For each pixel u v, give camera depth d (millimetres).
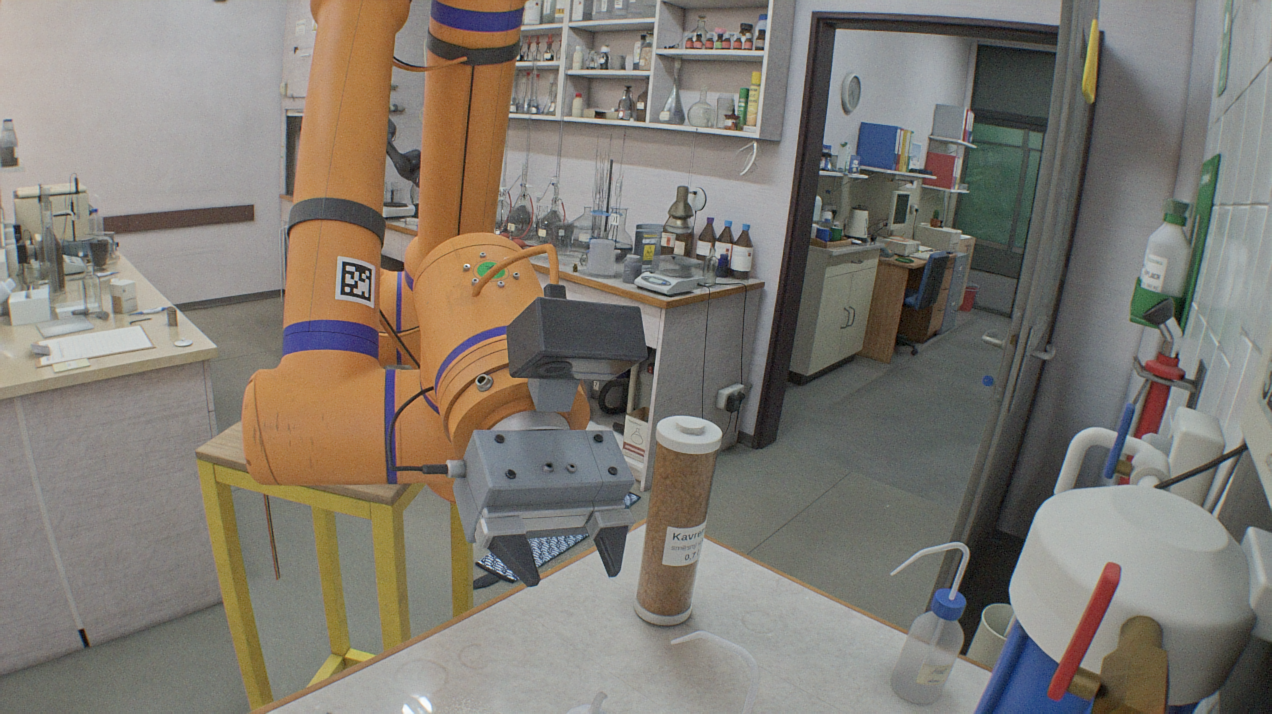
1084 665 223
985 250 6772
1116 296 2073
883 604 2114
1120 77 1926
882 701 651
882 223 5361
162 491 1611
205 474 1017
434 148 887
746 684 677
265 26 4351
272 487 1000
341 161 587
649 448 2708
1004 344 1392
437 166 902
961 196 6852
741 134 2797
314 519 1418
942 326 5657
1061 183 1312
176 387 1589
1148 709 155
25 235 2540
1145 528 231
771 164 2944
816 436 3427
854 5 2545
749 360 3151
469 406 418
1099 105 1999
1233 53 741
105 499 1490
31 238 2410
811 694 664
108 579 1525
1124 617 211
